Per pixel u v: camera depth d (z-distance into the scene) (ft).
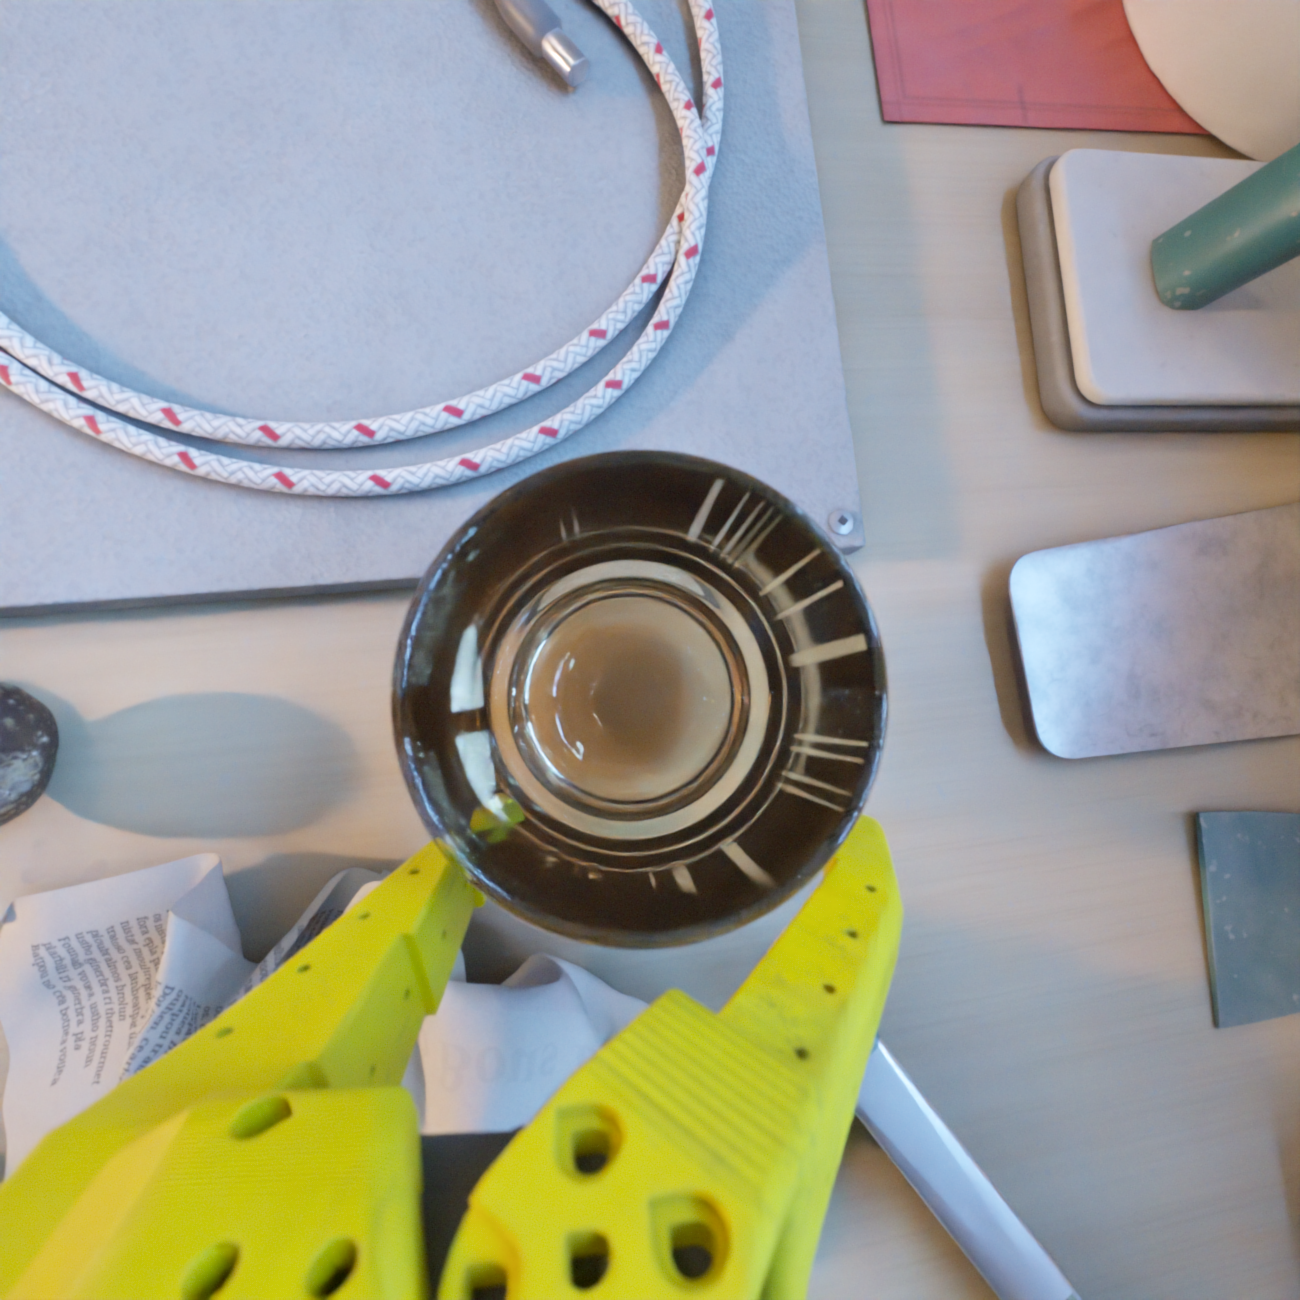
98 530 0.512
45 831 0.521
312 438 0.525
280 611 0.564
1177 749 0.683
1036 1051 0.626
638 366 0.573
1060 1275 0.474
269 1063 0.211
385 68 0.587
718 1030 0.186
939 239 0.704
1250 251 0.594
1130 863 0.662
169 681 0.546
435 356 0.567
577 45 0.618
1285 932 0.664
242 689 0.554
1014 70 0.736
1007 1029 0.624
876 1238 0.586
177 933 0.426
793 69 0.651
